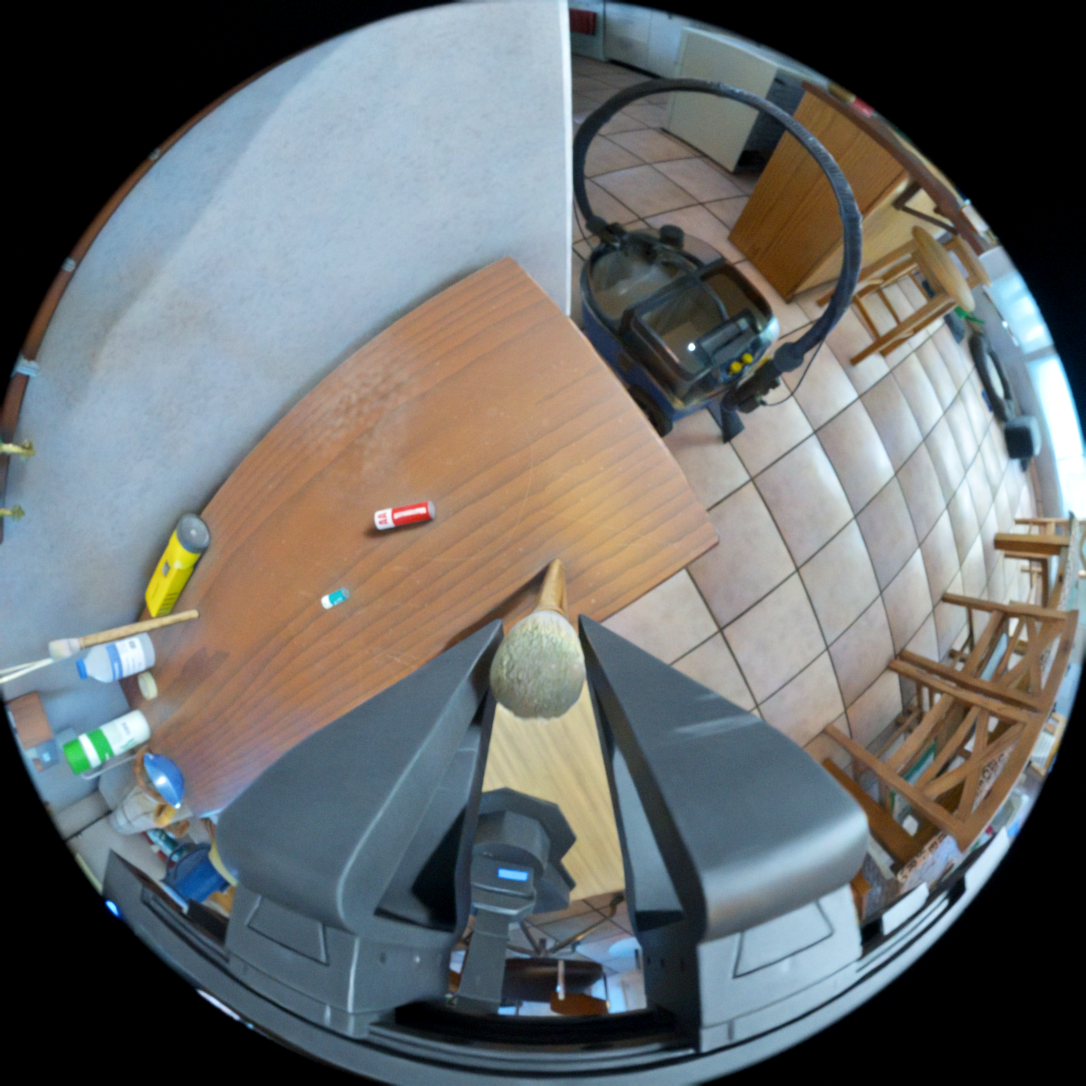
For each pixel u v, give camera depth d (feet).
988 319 2.024
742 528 3.493
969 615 2.698
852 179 1.056
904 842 1.504
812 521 3.431
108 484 0.568
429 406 0.991
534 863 1.388
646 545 0.978
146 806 1.409
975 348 2.632
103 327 0.245
